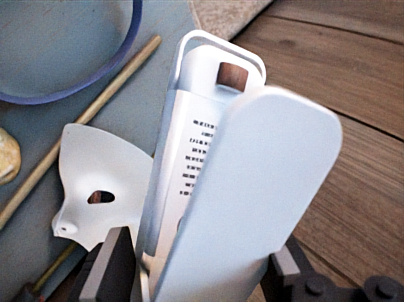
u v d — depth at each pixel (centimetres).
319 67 43.9
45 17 21.1
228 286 7.9
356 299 6.2
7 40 19.6
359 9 49.8
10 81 21.0
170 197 9.1
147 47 28.9
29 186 24.9
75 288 7.3
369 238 26.1
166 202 9.1
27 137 24.0
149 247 9.2
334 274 25.1
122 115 31.1
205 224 6.2
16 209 25.7
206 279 7.4
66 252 30.7
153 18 28.9
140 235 10.4
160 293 7.0
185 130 8.8
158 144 10.1
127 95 30.5
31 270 29.6
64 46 23.4
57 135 26.3
